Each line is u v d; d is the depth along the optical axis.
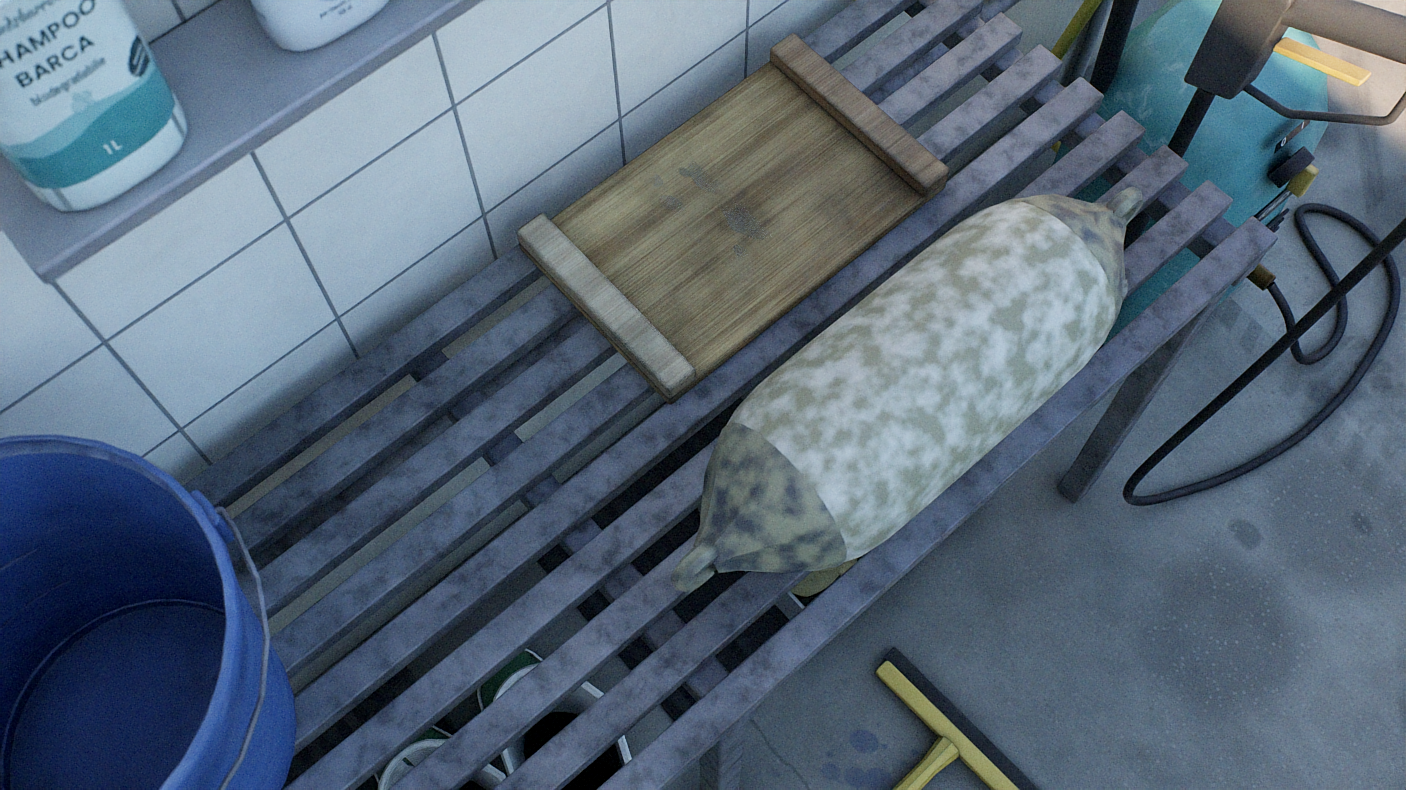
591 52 1.111
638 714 1.023
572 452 1.122
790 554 0.979
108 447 0.840
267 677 0.904
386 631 1.050
